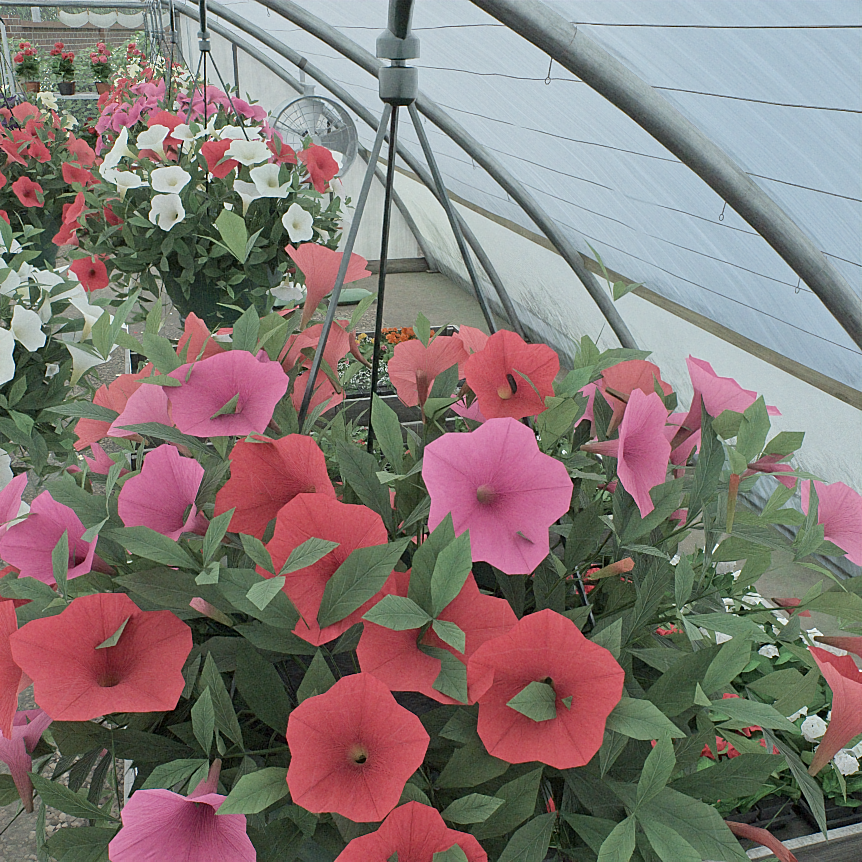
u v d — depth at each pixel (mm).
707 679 428
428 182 5622
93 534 401
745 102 1403
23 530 516
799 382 2761
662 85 1599
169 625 451
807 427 3008
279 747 472
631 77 1588
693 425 569
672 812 431
